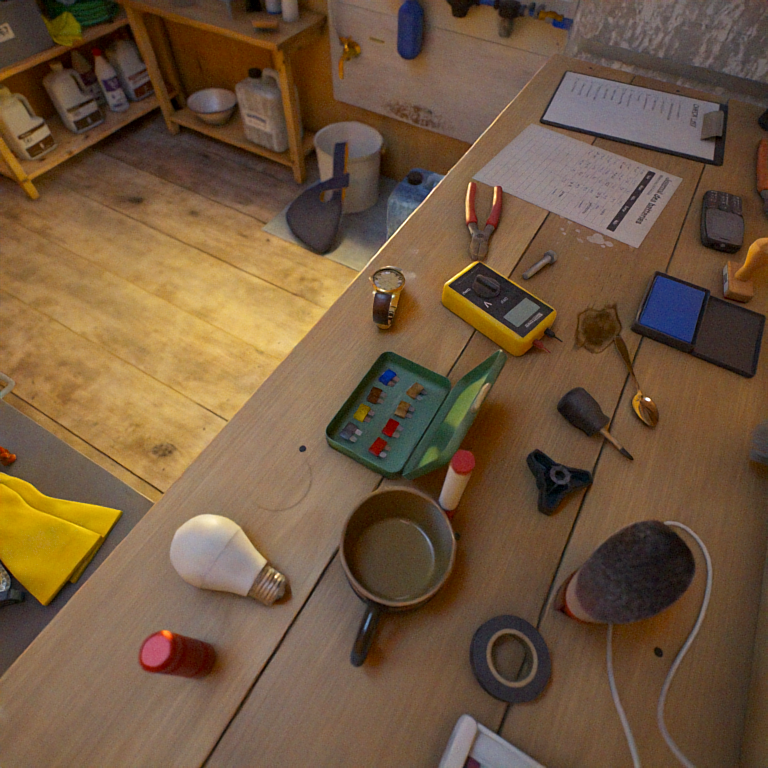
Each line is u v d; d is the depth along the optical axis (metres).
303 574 0.429
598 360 0.571
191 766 0.353
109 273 1.888
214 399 1.576
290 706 0.375
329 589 0.423
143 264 1.921
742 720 0.376
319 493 0.472
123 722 0.367
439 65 1.761
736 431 0.521
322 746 0.361
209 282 1.874
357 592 0.387
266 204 2.152
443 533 0.415
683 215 0.730
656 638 0.407
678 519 0.465
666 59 0.985
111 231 2.028
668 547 0.335
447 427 0.460
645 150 0.828
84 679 0.382
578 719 0.374
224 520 0.409
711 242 0.678
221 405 1.564
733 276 0.633
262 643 0.398
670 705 0.381
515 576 0.432
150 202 2.141
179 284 1.864
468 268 0.609
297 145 2.079
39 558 0.713
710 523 0.464
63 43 1.966
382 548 0.438
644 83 0.965
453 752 0.343
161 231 2.034
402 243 0.680
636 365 0.568
